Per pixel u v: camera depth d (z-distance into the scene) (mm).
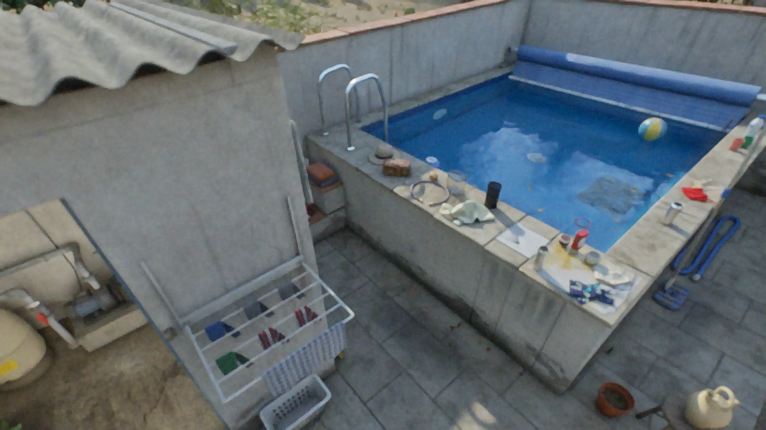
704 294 3174
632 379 2612
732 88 3706
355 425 2433
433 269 3091
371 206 3456
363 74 3999
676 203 2494
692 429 1970
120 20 1752
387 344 2903
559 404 2493
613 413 2349
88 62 1177
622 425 2379
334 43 3586
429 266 3119
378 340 2934
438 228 2790
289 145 1508
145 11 2008
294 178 1609
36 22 1678
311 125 3892
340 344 1633
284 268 1815
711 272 3365
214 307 1648
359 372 2726
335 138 3798
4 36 1534
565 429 2370
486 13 4775
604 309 2017
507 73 5409
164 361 2851
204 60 1194
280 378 1450
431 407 2508
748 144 3286
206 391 1928
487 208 2759
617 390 2430
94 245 1254
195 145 1263
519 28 5384
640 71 4225
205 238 1469
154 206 1275
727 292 3183
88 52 1318
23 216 2677
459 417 2450
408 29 4089
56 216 2805
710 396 1976
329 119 4004
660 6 4211
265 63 1282
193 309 1606
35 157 1004
